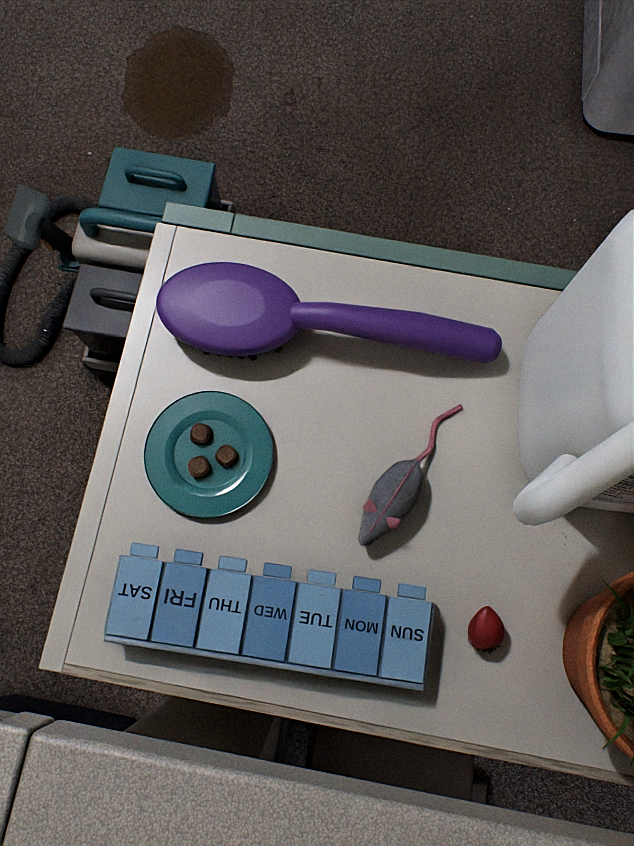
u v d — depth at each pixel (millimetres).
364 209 1445
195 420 488
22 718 372
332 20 1555
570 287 412
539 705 450
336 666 430
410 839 342
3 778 348
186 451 484
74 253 1137
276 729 886
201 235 528
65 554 1277
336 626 461
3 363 1363
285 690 452
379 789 366
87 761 350
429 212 1443
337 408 496
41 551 1279
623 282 334
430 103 1505
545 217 1442
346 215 1441
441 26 1552
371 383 501
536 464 451
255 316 476
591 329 360
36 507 1297
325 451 489
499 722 448
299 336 509
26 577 1267
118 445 490
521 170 1467
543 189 1457
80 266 1134
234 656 457
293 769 373
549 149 1479
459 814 348
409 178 1462
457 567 471
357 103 1504
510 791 1186
